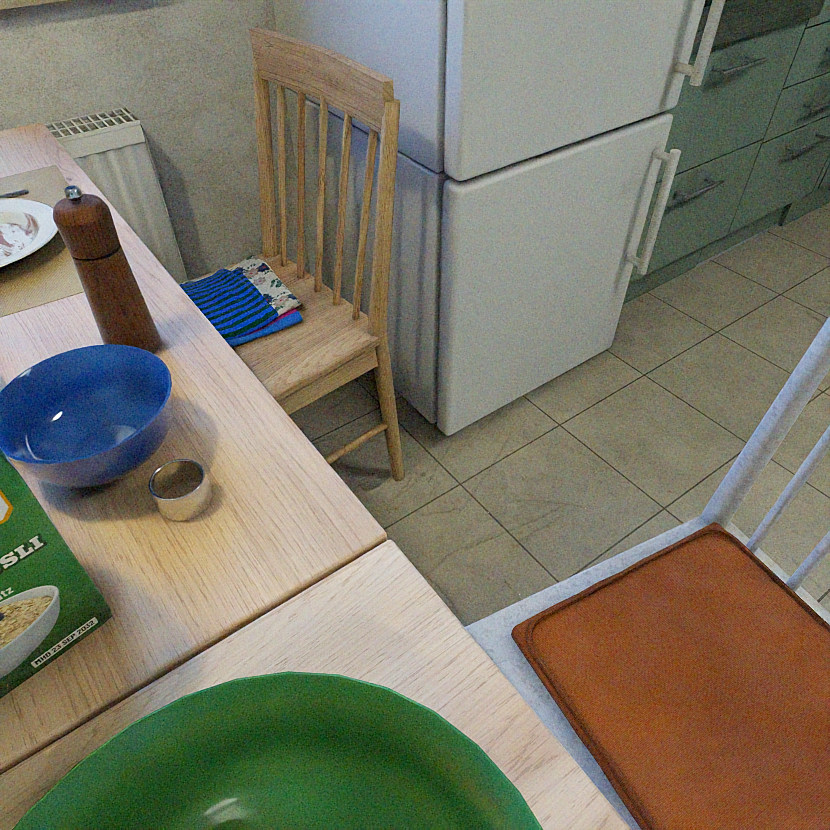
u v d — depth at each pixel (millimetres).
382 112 947
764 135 1824
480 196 1160
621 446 1597
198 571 495
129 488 553
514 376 1585
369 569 495
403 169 1232
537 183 1231
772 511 793
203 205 1568
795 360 1829
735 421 1657
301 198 1220
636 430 1636
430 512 1456
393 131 957
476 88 1018
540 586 1321
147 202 1361
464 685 432
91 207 569
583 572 828
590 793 387
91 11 1222
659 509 1458
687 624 753
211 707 344
